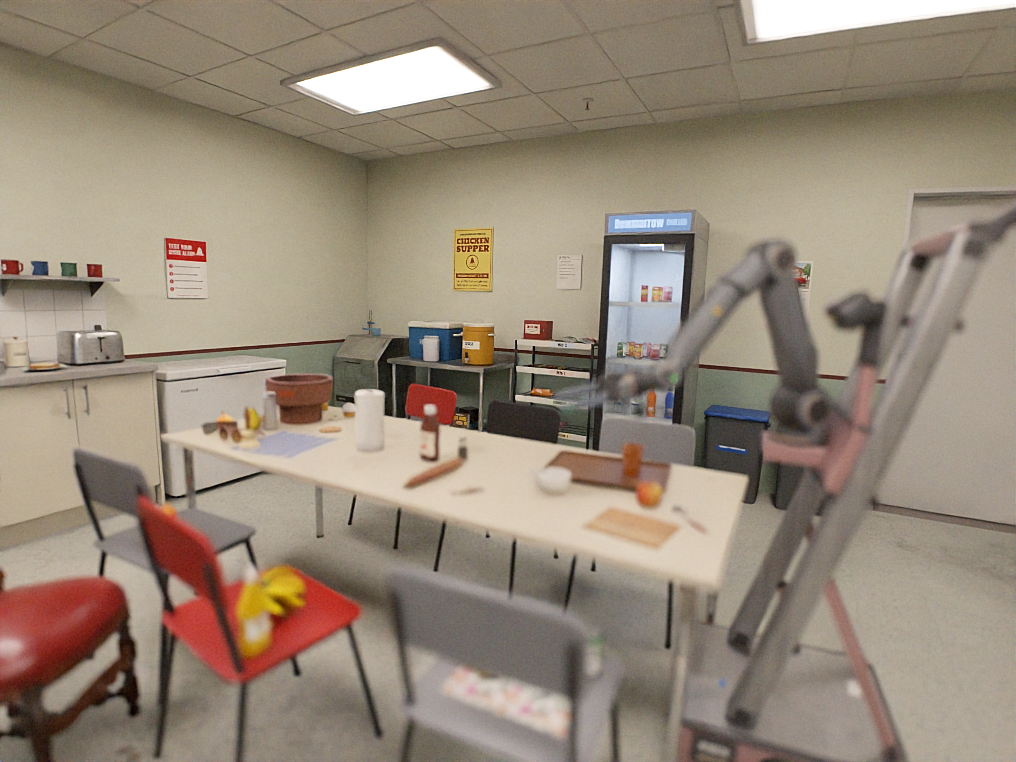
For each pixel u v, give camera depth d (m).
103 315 3.337
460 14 2.475
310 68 3.111
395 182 5.133
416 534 3.003
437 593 1.014
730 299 1.324
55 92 2.972
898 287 1.471
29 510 2.616
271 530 2.980
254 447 2.040
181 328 3.808
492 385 4.869
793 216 3.556
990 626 2.191
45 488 2.673
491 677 1.223
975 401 3.304
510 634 0.964
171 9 2.433
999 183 3.001
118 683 1.738
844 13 2.277
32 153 2.913
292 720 1.631
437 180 4.898
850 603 2.382
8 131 2.802
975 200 3.184
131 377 3.010
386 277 5.321
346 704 1.711
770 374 3.743
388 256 5.278
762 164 3.608
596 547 1.304
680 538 1.365
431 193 4.946
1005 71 2.716
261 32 2.668
